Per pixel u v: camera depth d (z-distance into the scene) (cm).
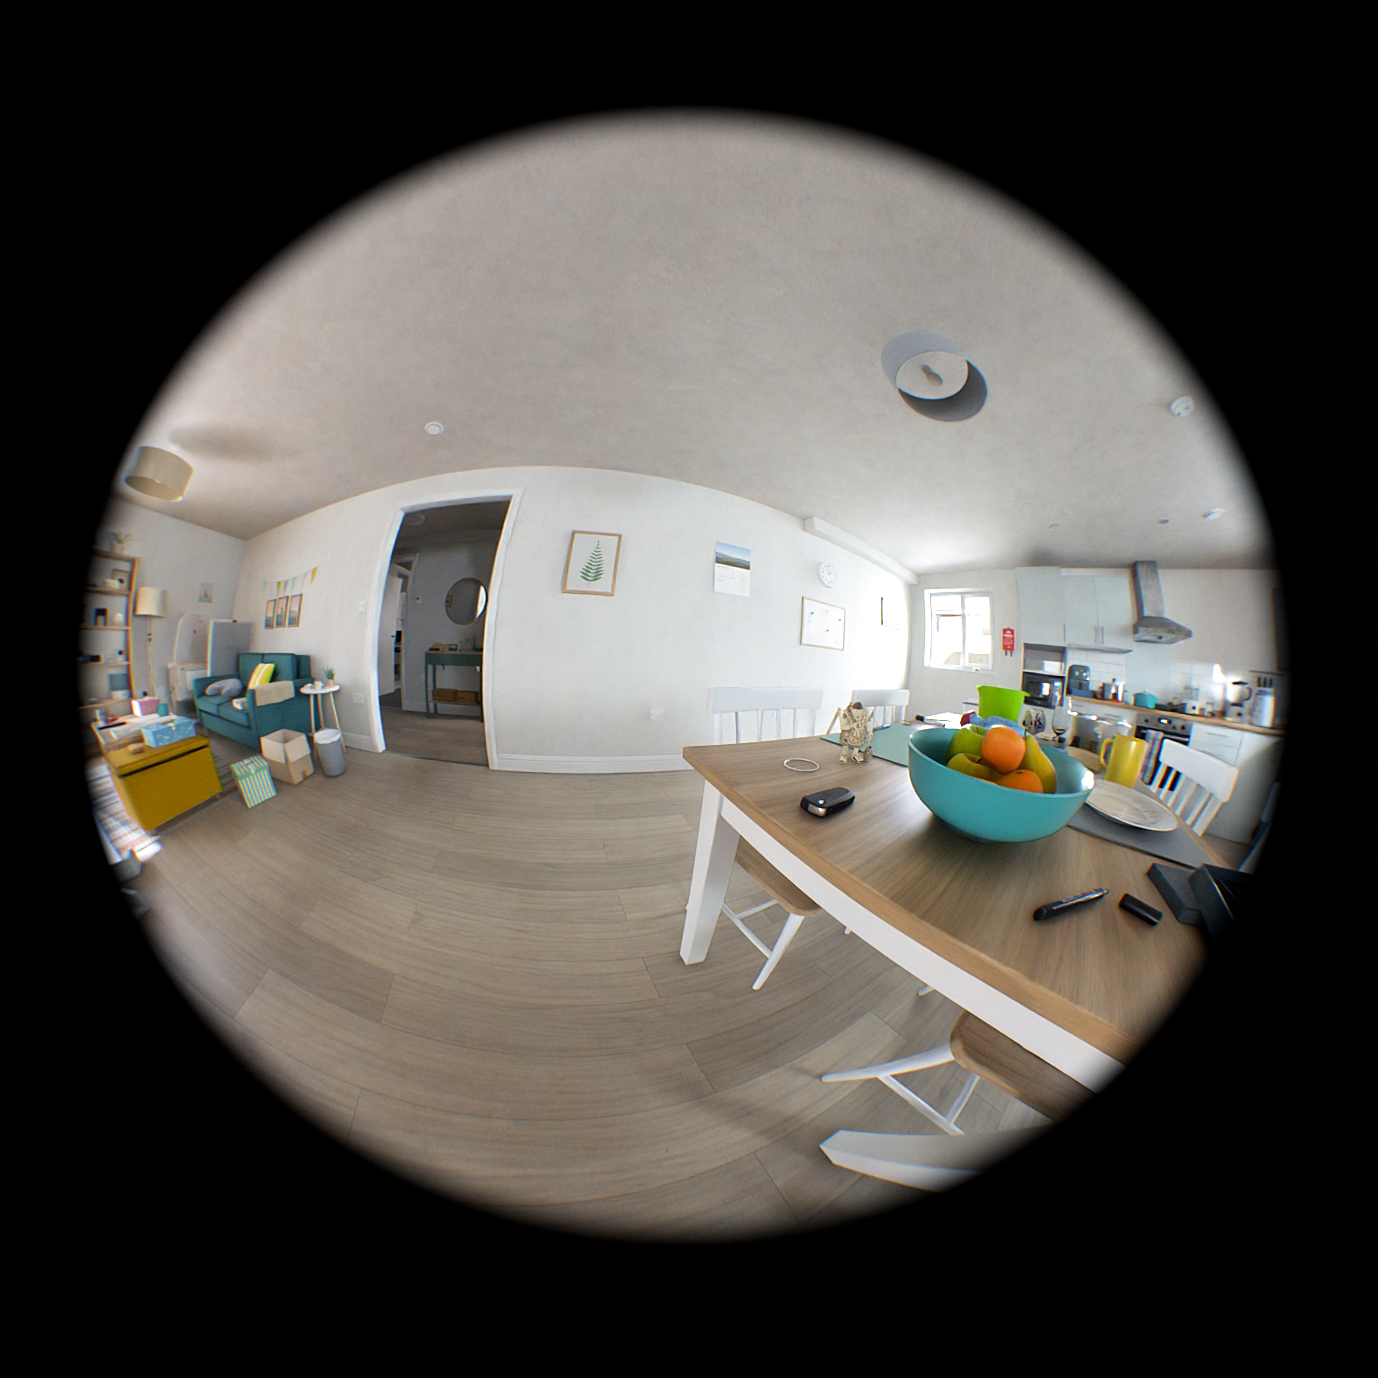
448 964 24.0
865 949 44.4
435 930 34.1
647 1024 25.1
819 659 257.7
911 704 321.4
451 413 65.8
